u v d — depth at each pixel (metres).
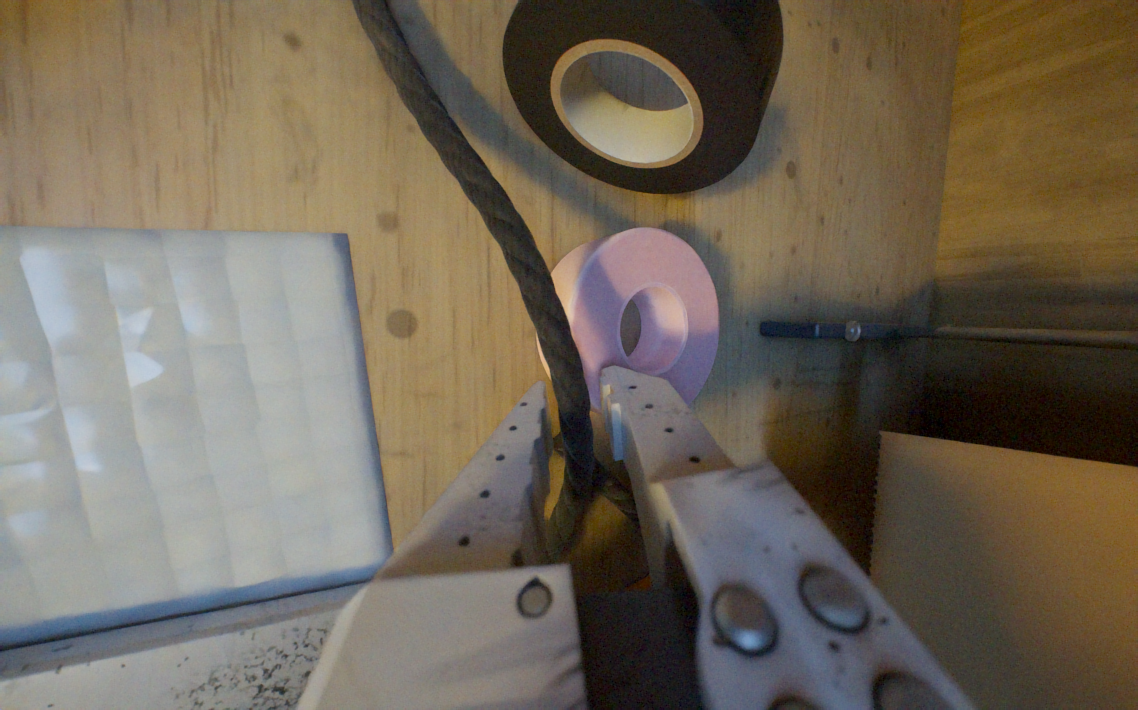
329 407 0.109
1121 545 0.096
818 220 0.225
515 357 0.137
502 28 0.124
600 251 0.121
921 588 0.126
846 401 0.261
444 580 0.050
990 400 0.297
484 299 0.129
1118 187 0.246
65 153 0.081
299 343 0.104
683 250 0.139
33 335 0.081
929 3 0.272
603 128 0.127
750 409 0.208
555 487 0.150
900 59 0.258
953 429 0.315
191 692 0.091
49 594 0.085
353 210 0.108
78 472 0.086
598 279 0.121
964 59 0.304
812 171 0.218
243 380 0.099
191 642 0.091
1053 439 0.271
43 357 0.082
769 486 0.054
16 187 0.078
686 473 0.069
